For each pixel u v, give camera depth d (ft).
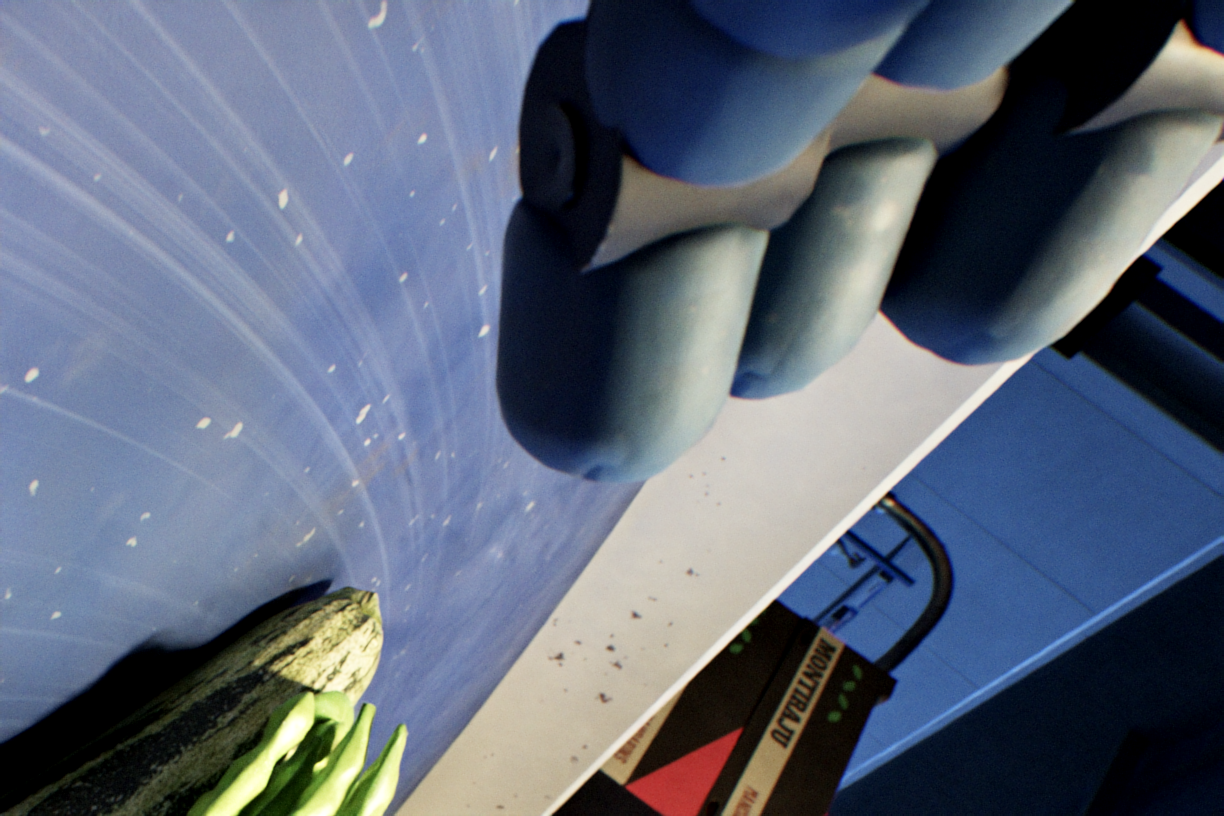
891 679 4.731
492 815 3.455
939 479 22.028
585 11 0.633
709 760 4.151
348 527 1.007
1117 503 20.018
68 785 0.806
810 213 0.198
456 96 0.596
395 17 0.505
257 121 0.485
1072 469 20.182
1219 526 19.113
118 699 0.887
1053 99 0.190
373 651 1.009
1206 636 32.534
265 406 0.698
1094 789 34.758
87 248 0.463
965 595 23.222
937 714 25.595
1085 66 0.186
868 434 1.906
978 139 0.202
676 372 0.191
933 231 0.214
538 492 1.535
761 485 2.139
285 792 0.793
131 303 0.514
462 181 0.674
